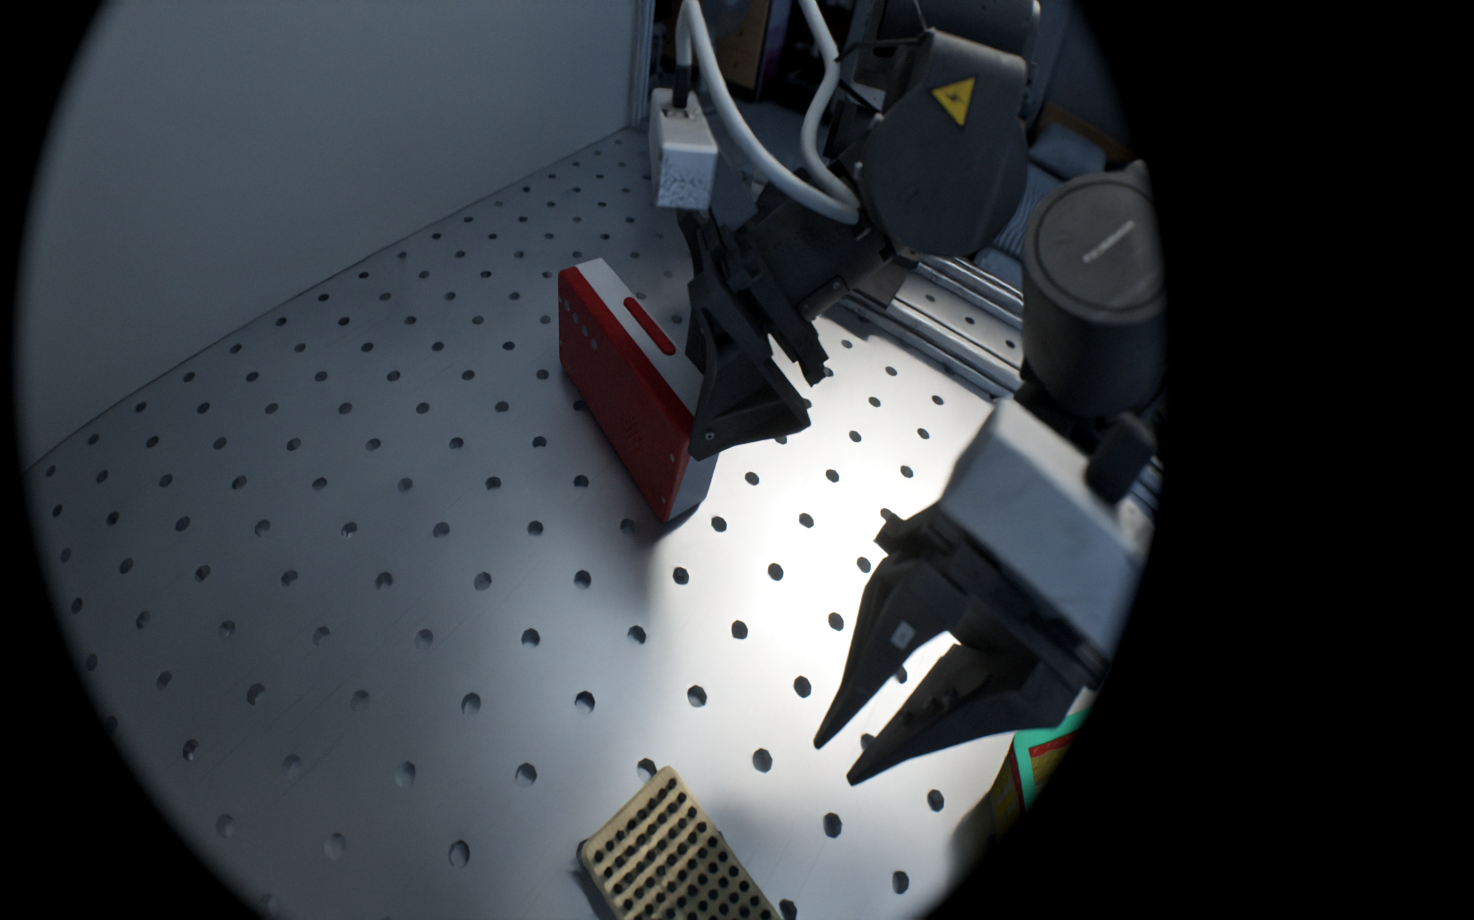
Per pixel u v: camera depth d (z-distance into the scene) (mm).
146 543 355
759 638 334
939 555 184
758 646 331
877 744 217
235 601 334
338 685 305
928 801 276
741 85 3459
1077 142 2166
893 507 401
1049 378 167
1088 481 109
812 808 269
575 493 403
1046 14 2141
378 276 577
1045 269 149
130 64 343
